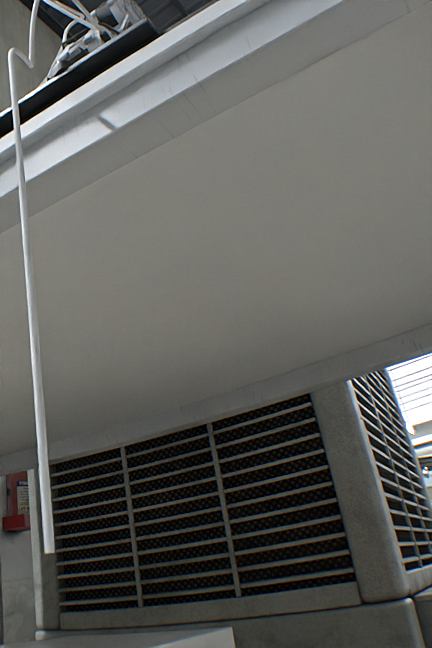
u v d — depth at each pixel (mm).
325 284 791
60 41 6088
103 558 1503
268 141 537
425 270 769
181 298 807
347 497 1131
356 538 1086
